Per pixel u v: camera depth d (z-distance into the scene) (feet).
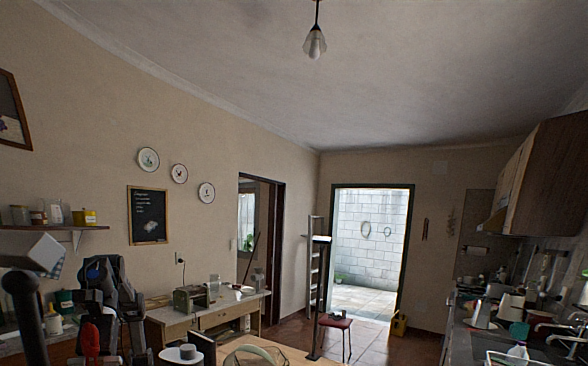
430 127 9.147
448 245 11.566
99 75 5.449
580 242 5.244
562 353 4.429
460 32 4.888
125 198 6.444
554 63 5.843
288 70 6.260
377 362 10.044
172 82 6.726
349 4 4.342
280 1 4.334
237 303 7.738
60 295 5.296
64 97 5.060
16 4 4.543
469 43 5.140
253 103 8.246
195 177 8.056
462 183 10.779
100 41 5.352
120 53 5.654
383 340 12.071
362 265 22.506
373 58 5.610
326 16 4.577
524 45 5.285
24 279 0.775
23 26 4.598
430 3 4.339
